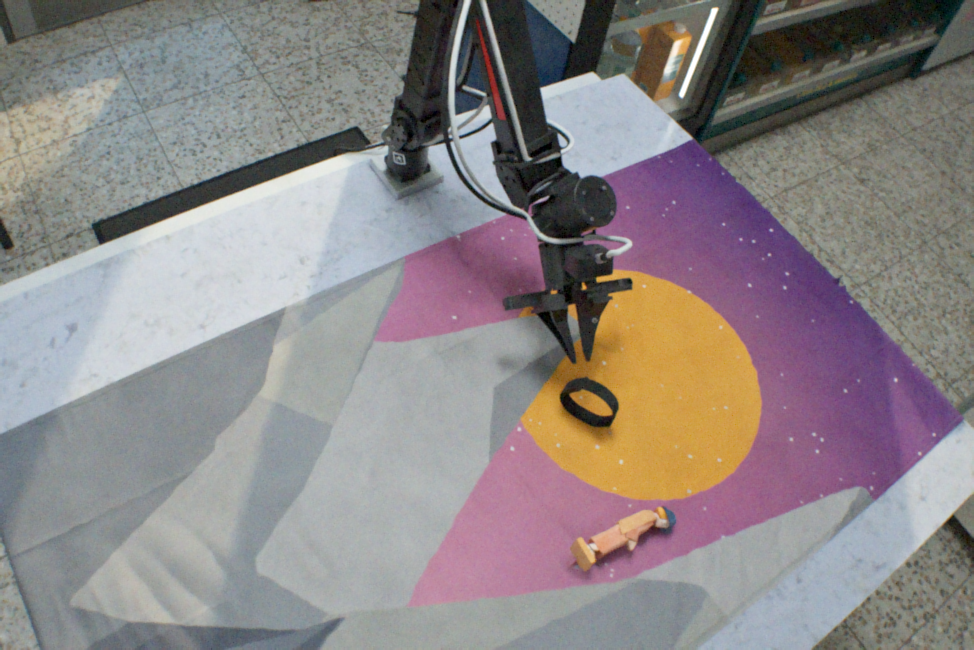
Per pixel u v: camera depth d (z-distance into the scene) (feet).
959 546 5.786
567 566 2.851
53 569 2.595
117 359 3.119
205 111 7.567
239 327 3.279
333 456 3.000
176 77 7.822
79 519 2.715
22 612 4.696
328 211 3.710
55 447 2.860
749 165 8.078
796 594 2.885
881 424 3.387
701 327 3.577
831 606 2.868
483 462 3.063
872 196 8.089
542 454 3.113
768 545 2.991
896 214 7.980
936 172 8.528
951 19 8.771
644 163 4.172
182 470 2.884
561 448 3.139
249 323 3.297
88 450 2.874
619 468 3.117
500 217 3.814
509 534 2.906
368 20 8.730
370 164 3.906
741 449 3.231
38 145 7.069
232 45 8.216
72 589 2.567
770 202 7.789
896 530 3.088
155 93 7.649
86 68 7.776
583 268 2.832
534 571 2.833
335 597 2.690
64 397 2.989
